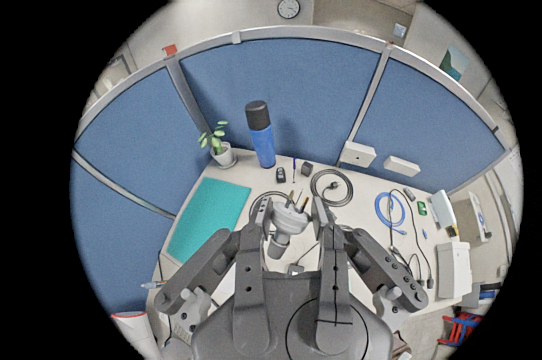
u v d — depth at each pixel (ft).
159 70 0.634
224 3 1.737
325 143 1.550
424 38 1.620
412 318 2.091
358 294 0.973
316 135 1.476
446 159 1.077
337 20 5.169
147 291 0.826
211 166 1.697
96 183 0.371
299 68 0.859
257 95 1.157
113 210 0.562
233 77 0.991
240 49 0.740
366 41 0.536
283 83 1.006
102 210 0.439
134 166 0.763
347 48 0.630
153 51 2.754
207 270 0.171
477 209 2.294
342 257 0.176
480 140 0.616
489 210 1.864
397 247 1.200
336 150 1.603
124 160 0.639
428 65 0.469
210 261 0.178
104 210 0.461
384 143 1.286
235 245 0.229
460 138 0.777
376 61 0.643
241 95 1.175
